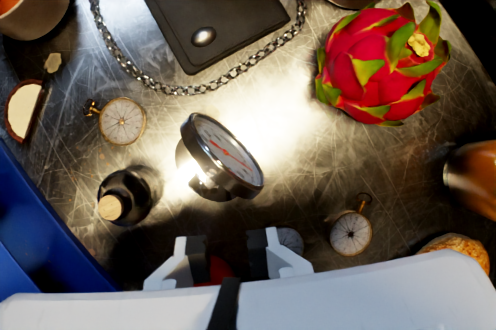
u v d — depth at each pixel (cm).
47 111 32.7
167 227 34.0
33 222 32.7
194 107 33.7
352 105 27.5
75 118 32.9
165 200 33.9
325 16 34.1
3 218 32.4
